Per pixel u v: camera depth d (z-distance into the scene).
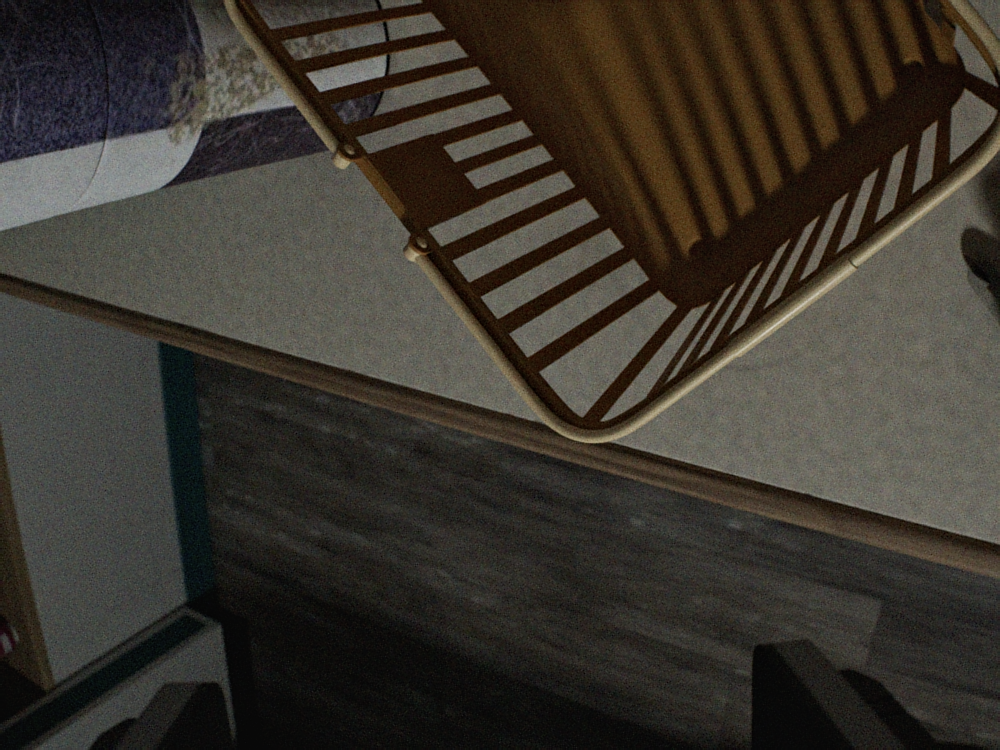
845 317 0.286
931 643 1.262
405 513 1.673
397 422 1.620
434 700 1.786
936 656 1.263
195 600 1.966
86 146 0.240
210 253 0.411
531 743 1.696
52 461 1.590
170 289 0.431
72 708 1.622
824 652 1.351
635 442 0.335
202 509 1.934
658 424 0.329
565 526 1.513
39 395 1.540
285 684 2.003
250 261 0.400
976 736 1.262
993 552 0.282
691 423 0.323
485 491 1.571
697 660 1.466
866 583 1.288
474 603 1.658
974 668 1.238
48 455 1.580
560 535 1.523
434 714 1.798
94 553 1.712
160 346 1.749
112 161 0.252
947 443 0.280
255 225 0.393
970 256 0.261
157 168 0.272
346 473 1.715
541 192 0.325
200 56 0.263
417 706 1.815
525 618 1.611
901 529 0.296
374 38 0.327
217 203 0.400
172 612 1.924
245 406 1.796
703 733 1.502
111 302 0.456
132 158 0.258
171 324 0.438
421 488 1.637
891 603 1.277
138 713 1.730
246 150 0.302
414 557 1.695
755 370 0.306
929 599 1.246
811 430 0.302
